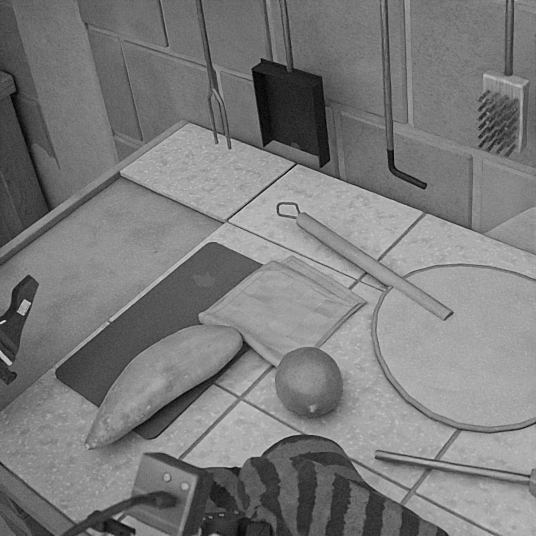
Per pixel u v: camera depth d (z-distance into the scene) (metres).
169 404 0.830
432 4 0.891
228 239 1.026
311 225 1.004
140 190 1.125
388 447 0.795
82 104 1.383
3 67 1.486
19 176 1.562
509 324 0.902
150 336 0.901
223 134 1.219
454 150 0.997
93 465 0.777
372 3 0.934
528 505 0.743
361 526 0.664
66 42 1.307
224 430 0.811
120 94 1.313
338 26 0.981
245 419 0.821
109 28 1.226
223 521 0.611
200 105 1.206
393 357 0.866
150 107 1.280
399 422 0.817
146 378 0.795
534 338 0.888
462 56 0.909
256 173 1.127
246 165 1.141
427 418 0.821
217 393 0.846
